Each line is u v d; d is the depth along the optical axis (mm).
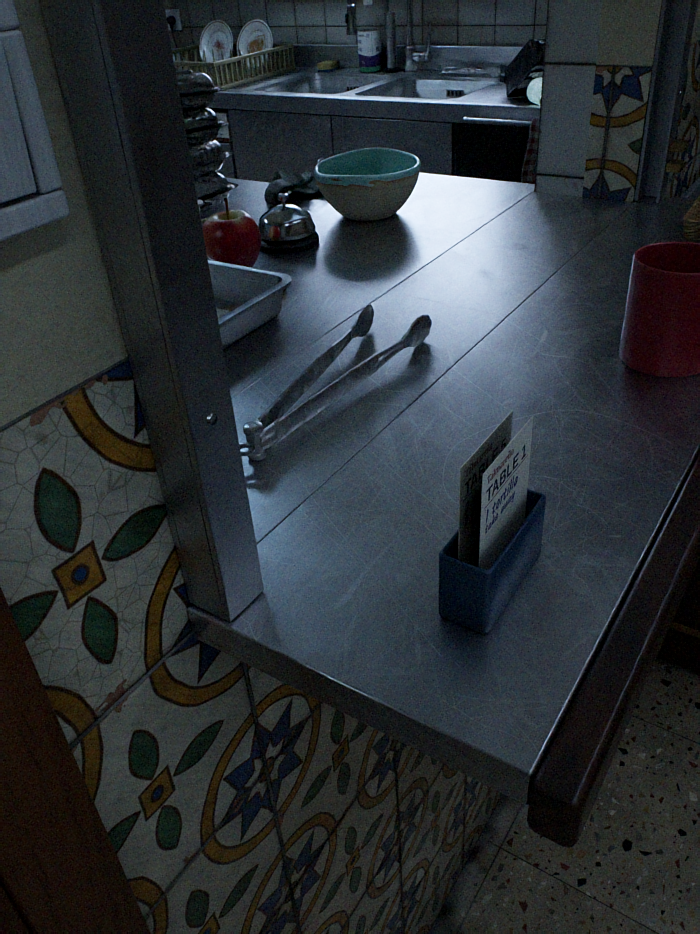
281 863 730
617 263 933
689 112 1262
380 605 489
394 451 631
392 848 1003
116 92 313
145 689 489
